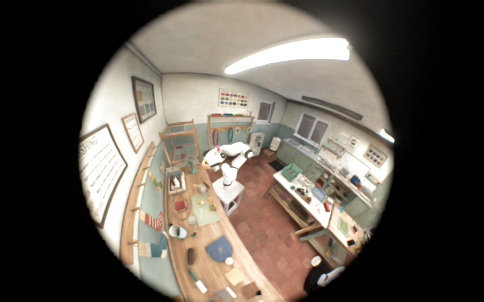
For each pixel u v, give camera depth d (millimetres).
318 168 2073
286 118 3298
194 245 517
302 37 203
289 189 1294
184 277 261
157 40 230
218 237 624
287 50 333
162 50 376
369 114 448
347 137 1476
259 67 893
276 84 1526
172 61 651
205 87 1546
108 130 186
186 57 633
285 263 768
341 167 1736
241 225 1406
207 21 193
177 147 1704
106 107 152
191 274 289
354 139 1259
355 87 310
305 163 2459
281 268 705
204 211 823
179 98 1406
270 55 456
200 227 673
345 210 1239
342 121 1517
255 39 361
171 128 1641
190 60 728
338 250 514
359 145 1179
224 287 255
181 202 780
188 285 214
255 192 2107
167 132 1609
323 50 192
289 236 1191
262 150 3990
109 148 197
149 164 666
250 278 329
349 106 739
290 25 157
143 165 528
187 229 623
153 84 695
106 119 167
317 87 846
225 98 1905
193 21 173
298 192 1190
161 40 248
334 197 1752
